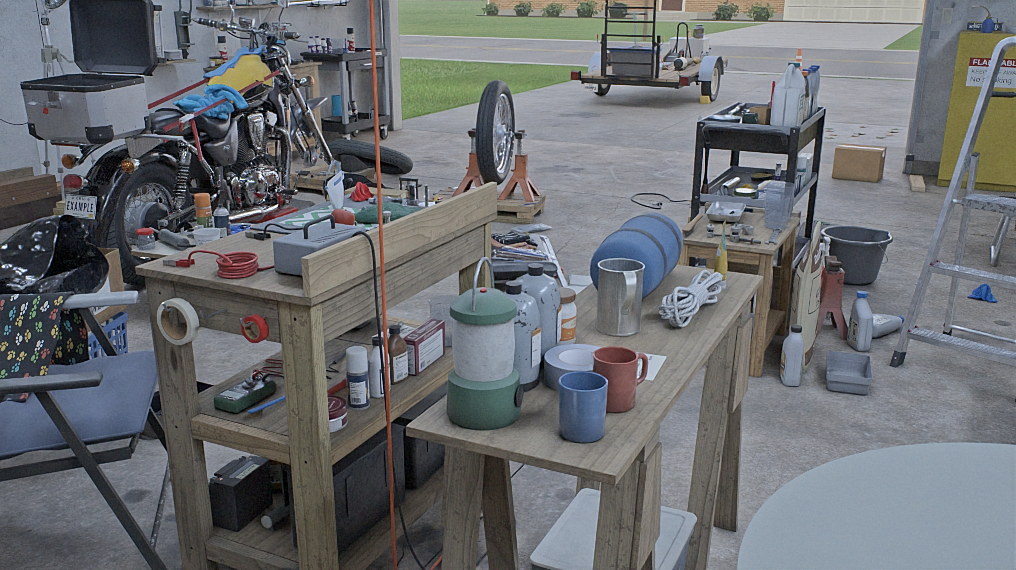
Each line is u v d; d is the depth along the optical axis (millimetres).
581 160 7982
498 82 5852
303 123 5756
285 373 2017
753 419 3258
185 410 2199
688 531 2162
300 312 1947
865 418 3267
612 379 1608
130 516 2219
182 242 4080
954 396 3443
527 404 1663
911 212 6201
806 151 8432
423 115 10661
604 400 1516
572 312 1910
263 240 2331
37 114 4078
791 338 3469
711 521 2281
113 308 3515
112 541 2540
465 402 1557
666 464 2953
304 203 6374
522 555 2482
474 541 1739
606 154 8263
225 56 7495
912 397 3434
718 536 2570
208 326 2085
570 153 8307
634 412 1633
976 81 6682
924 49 7091
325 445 2051
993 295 4557
